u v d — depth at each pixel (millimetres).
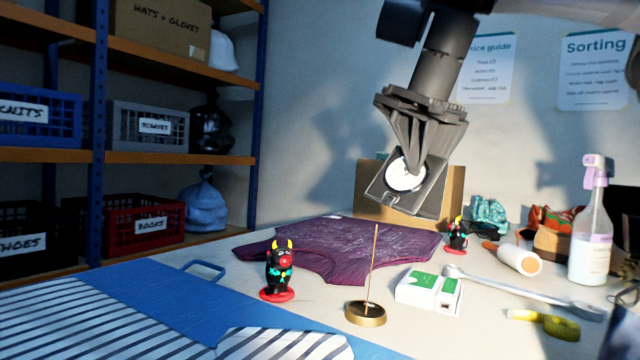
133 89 1824
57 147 1184
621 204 899
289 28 1974
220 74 1729
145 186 1934
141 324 394
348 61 1778
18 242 1114
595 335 473
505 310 534
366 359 363
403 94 448
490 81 1428
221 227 1914
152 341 361
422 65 436
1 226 1075
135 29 1390
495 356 403
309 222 1027
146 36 1429
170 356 338
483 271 722
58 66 1530
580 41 1267
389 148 1669
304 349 364
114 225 1368
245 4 1836
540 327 485
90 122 1264
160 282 524
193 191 1857
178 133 1671
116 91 1752
